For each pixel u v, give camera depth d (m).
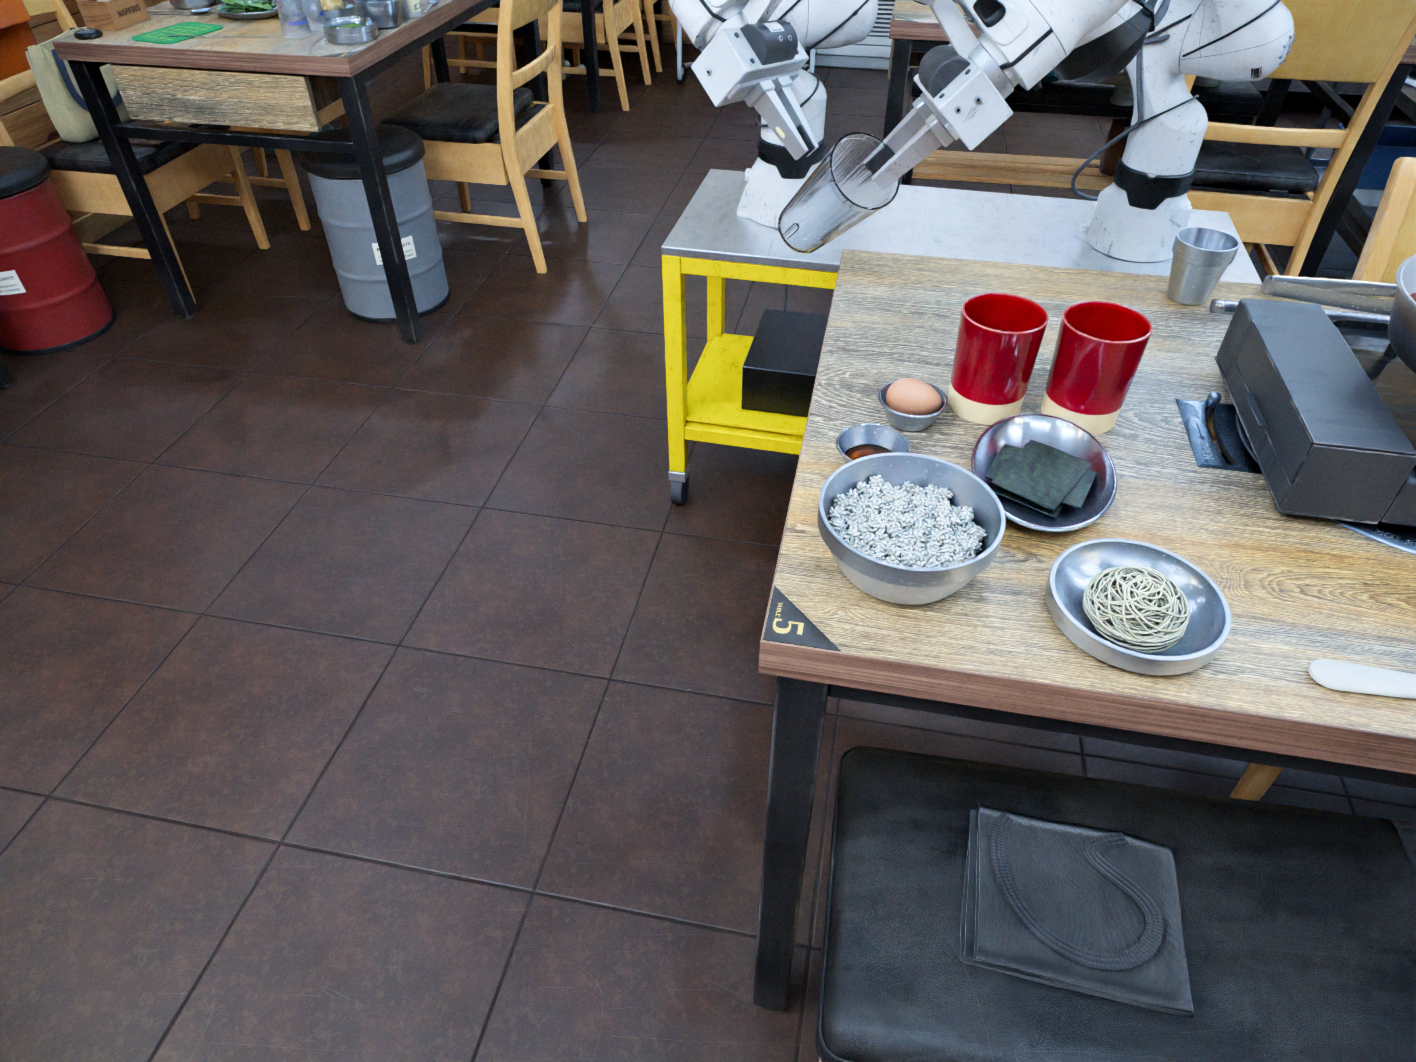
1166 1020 0.777
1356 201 2.623
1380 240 1.230
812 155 1.586
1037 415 0.927
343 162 2.290
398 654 1.660
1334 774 0.710
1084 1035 0.768
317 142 2.172
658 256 2.905
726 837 1.386
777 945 1.067
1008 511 0.839
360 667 1.637
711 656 1.655
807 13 1.439
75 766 1.481
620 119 3.919
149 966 1.242
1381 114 2.182
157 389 2.324
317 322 2.585
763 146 1.595
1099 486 0.860
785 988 1.138
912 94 2.896
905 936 0.831
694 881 1.333
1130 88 2.546
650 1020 1.190
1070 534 0.822
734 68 1.000
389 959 1.249
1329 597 0.762
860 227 1.656
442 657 1.654
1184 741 0.720
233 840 1.383
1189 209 1.515
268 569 1.827
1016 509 0.846
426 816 1.413
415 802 1.431
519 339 2.512
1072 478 0.860
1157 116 1.424
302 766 1.481
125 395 2.303
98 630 1.704
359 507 1.972
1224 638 0.693
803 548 0.808
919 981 0.801
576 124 3.870
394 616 1.730
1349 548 0.807
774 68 1.033
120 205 2.482
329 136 2.417
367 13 2.163
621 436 2.169
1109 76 1.030
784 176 1.602
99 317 2.523
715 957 1.251
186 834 1.390
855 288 1.182
